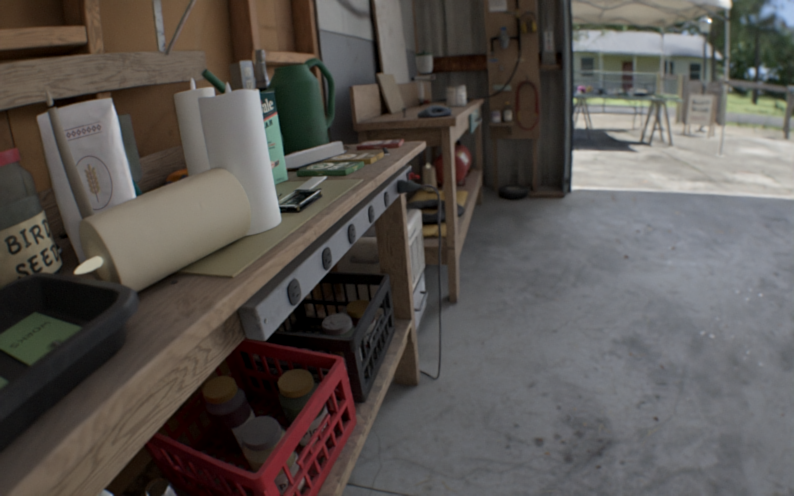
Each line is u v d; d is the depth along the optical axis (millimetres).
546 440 1097
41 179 611
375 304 1016
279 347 847
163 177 827
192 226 363
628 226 2620
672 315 1594
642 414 1119
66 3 578
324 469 723
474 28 3293
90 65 601
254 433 639
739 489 771
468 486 981
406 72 2688
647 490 862
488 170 3778
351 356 879
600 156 4966
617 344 1473
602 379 1305
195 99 591
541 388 1311
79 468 225
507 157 3679
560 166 3581
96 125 403
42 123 357
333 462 761
